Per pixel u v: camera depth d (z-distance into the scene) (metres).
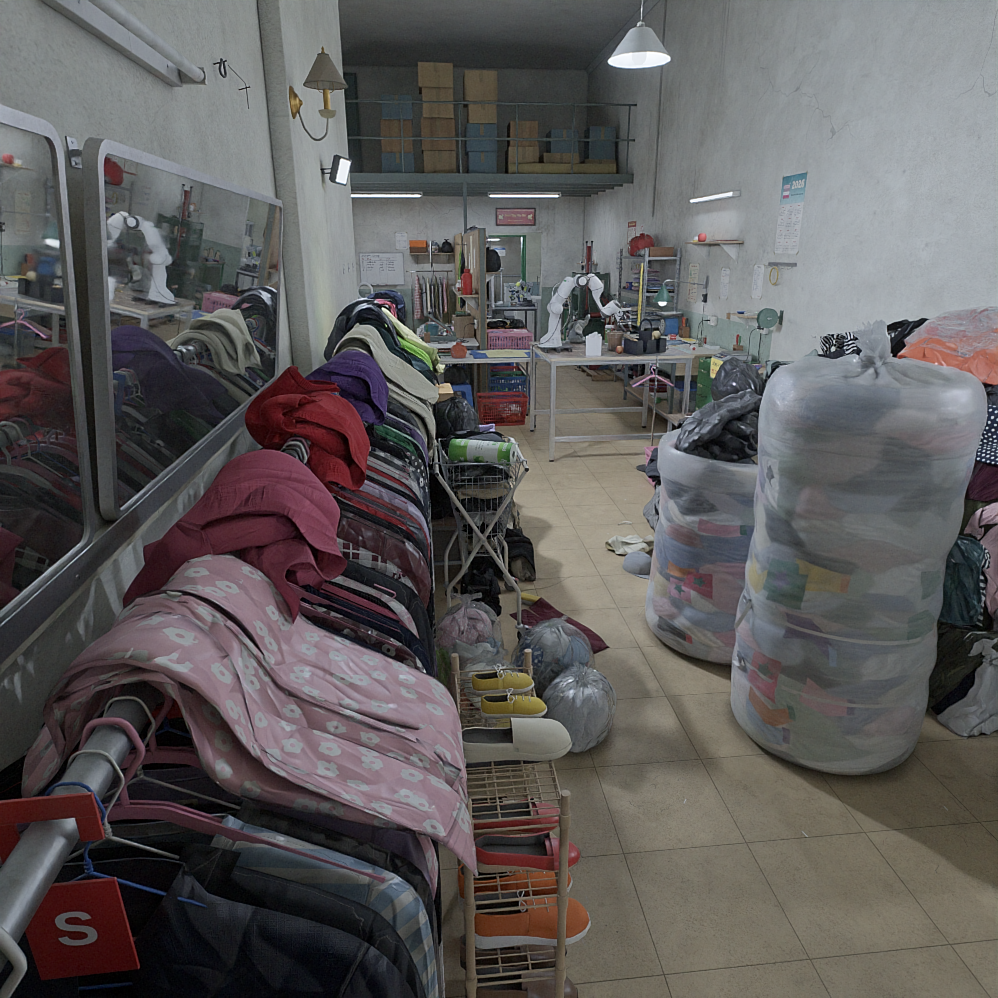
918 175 4.484
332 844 0.668
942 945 1.949
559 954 1.543
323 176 4.124
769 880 2.152
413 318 13.675
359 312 3.247
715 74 7.458
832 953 1.929
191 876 0.551
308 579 1.055
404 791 0.705
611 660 3.308
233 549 0.886
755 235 6.704
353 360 1.998
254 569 0.850
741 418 3.150
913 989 1.834
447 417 3.841
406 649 1.036
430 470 4.559
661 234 9.331
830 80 5.395
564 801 1.409
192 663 0.629
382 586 1.217
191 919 0.549
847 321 5.298
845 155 5.242
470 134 10.575
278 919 0.562
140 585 0.939
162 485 1.382
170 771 0.682
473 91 10.373
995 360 3.182
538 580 4.112
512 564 4.094
